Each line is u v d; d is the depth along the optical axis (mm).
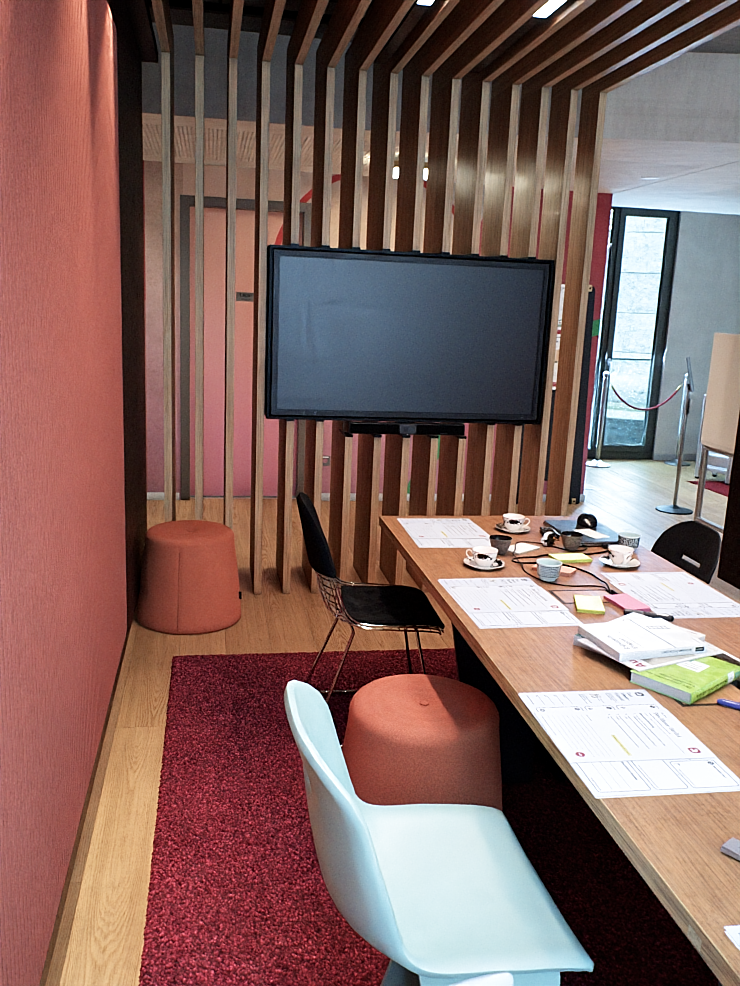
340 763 1868
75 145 2210
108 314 2948
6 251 1464
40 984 1793
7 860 1489
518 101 4480
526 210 4699
